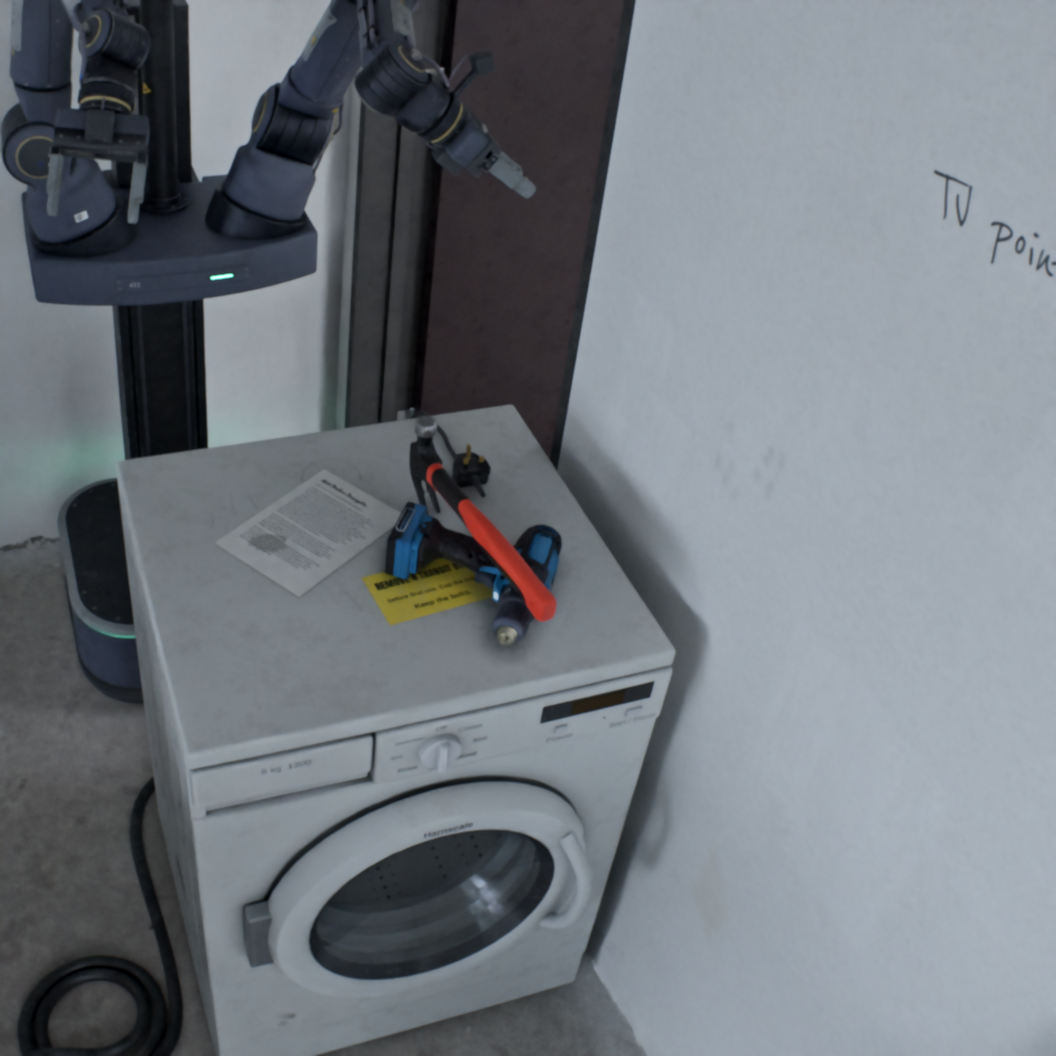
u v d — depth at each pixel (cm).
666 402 153.5
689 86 137.0
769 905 149.1
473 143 148.8
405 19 154.4
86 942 198.7
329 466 172.3
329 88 183.6
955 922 117.1
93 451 269.4
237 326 265.2
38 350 249.6
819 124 117.9
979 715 110.4
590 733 152.4
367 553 158.5
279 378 277.5
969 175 101.2
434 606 151.6
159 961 197.3
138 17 194.8
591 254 164.8
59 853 212.5
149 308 226.5
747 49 126.1
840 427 123.1
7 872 208.1
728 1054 164.3
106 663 231.7
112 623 226.4
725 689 151.3
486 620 150.4
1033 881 106.4
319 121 192.5
